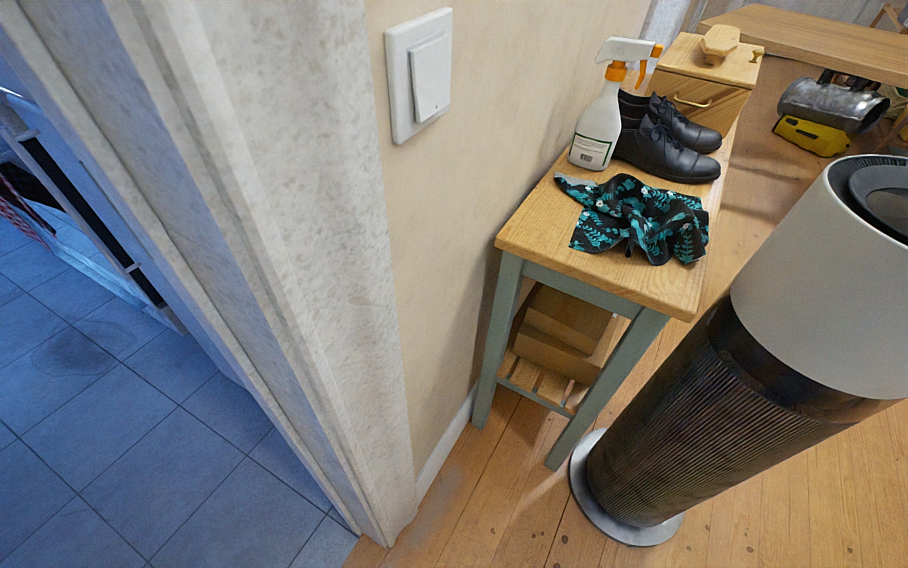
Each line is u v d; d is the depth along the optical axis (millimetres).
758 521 1076
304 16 191
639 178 769
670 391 709
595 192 720
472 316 810
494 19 393
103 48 161
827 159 2451
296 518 1040
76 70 185
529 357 974
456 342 783
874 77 1340
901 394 465
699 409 648
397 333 441
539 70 565
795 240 468
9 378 1275
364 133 257
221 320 337
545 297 925
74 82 194
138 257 841
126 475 1095
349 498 708
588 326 872
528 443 1196
